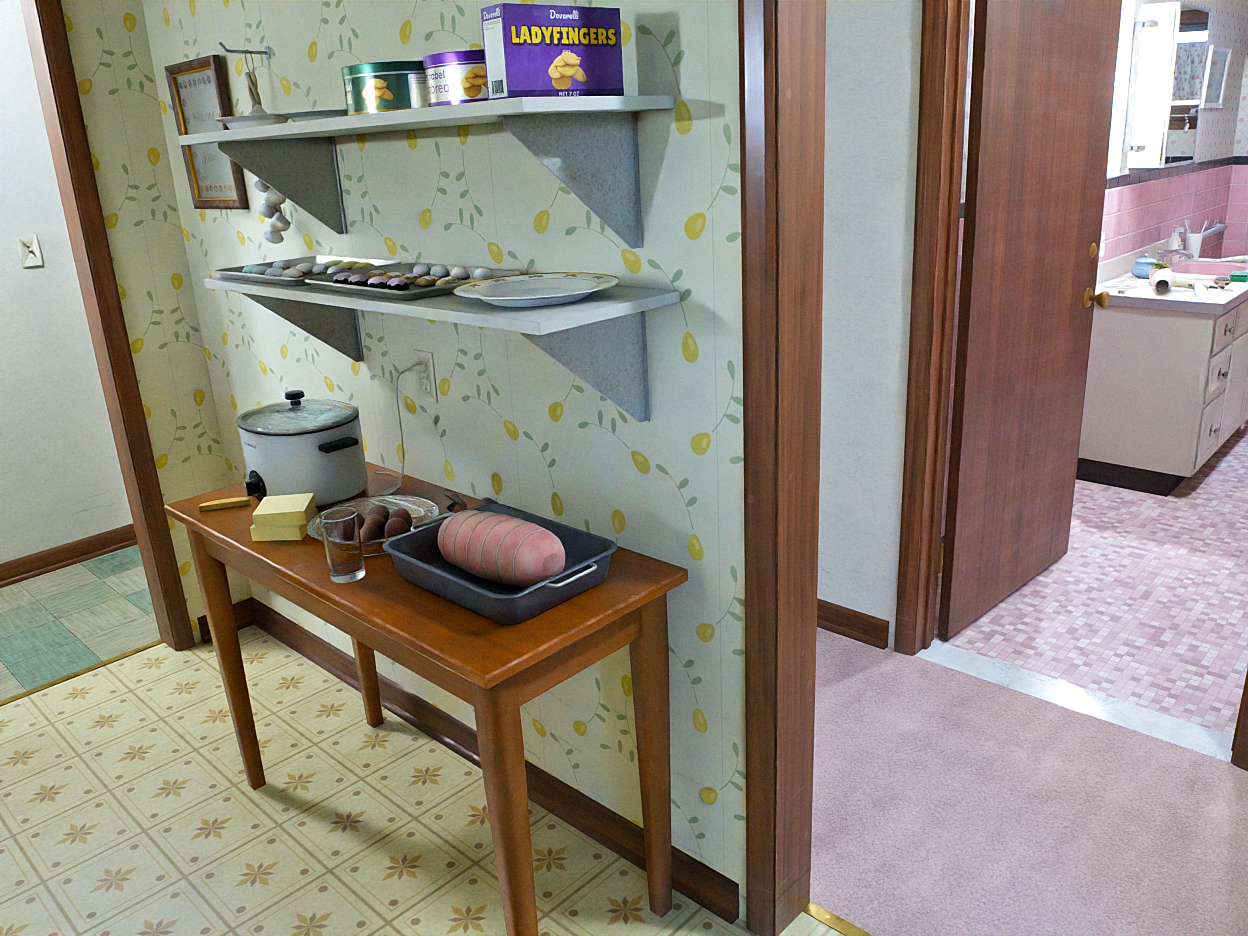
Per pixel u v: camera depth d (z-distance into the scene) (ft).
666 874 6.211
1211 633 9.297
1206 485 12.985
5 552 11.813
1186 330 11.959
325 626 9.437
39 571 12.088
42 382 11.763
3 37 10.731
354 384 7.770
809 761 5.910
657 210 5.102
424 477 7.420
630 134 5.042
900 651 9.284
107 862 7.003
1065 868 6.483
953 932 6.024
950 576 9.194
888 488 8.934
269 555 6.020
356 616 5.280
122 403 9.144
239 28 7.528
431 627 5.013
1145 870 6.411
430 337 6.856
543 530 5.298
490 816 5.075
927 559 9.012
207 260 9.049
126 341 9.038
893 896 6.346
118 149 8.694
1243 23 16.872
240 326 8.934
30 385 11.669
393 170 6.621
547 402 6.159
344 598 5.388
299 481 6.595
